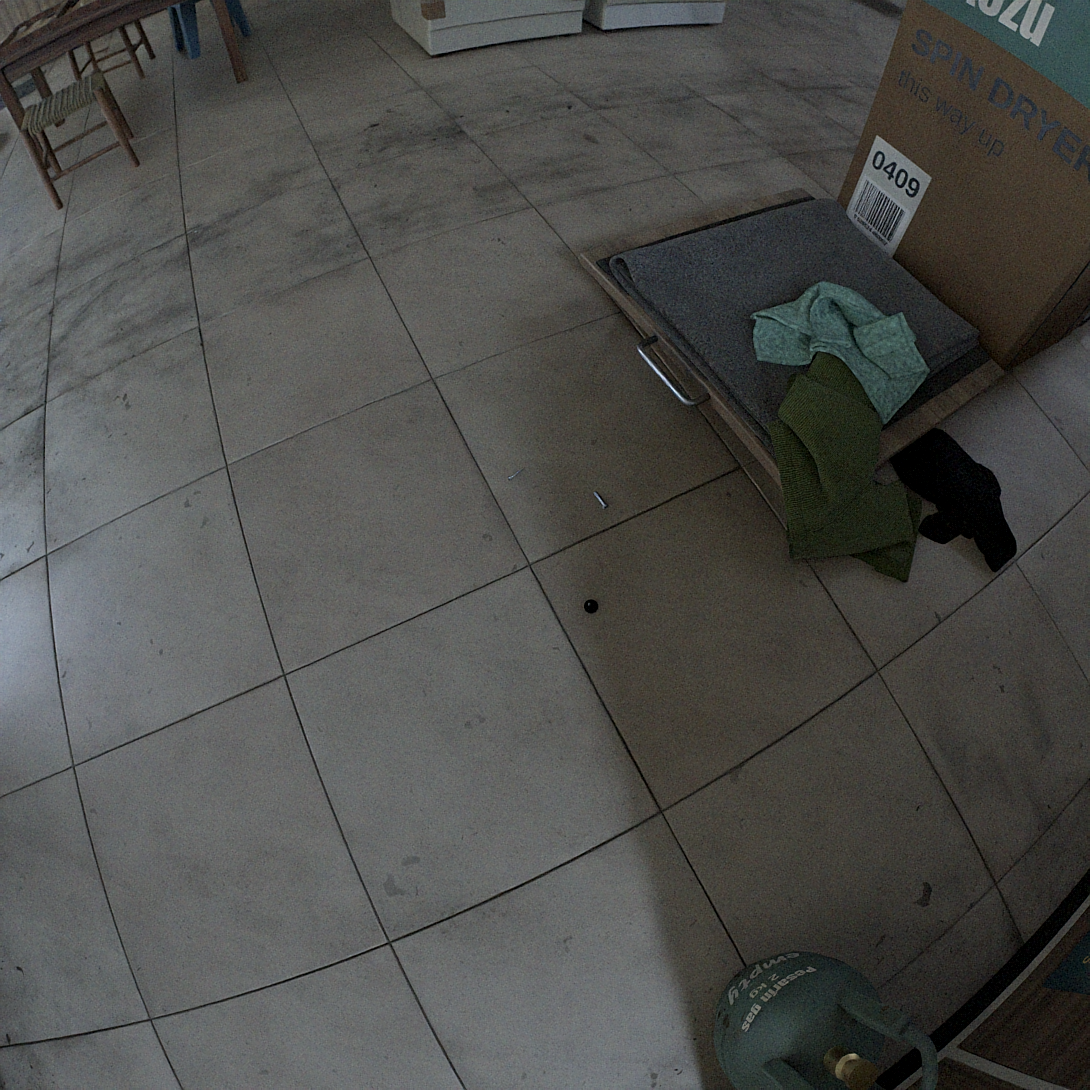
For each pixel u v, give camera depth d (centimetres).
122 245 130.2
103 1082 52.8
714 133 151.2
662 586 89.8
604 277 102.0
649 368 108.6
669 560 91.7
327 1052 59.7
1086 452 103.6
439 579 90.0
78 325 116.9
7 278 128.6
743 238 103.3
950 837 71.7
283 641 85.2
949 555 92.2
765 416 84.9
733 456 100.8
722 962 66.0
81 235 134.4
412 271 120.4
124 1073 54.2
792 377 82.4
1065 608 87.5
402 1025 62.1
